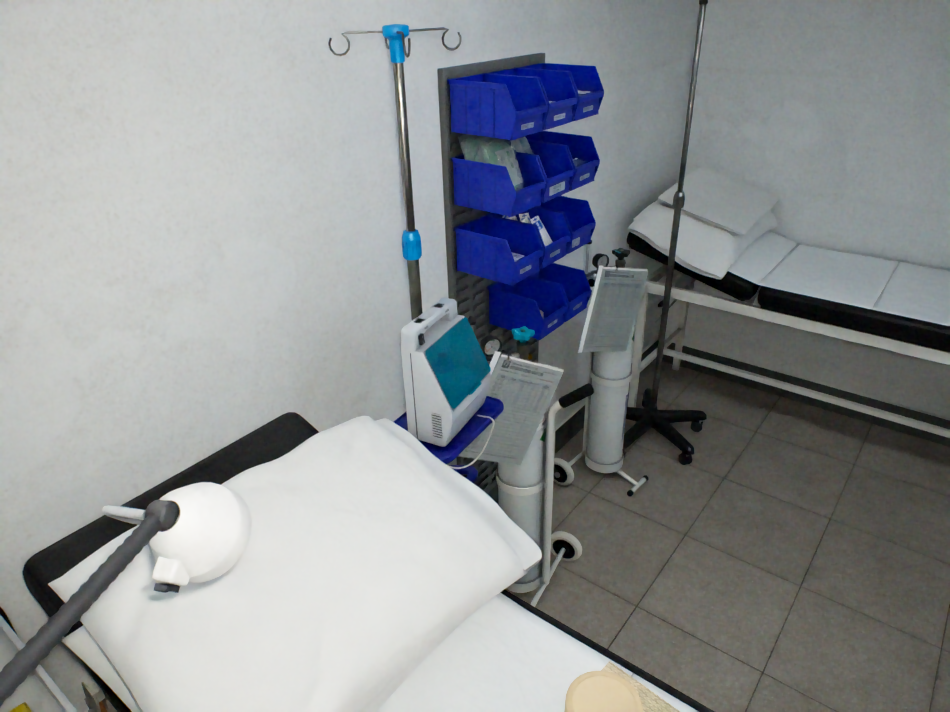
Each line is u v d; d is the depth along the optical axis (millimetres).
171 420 1329
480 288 2023
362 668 873
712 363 2998
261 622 860
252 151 1304
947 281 2440
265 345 1462
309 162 1419
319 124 1412
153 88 1124
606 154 2462
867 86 2487
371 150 1548
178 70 1148
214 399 1396
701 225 2540
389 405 1864
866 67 2466
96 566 907
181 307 1278
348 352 1675
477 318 2041
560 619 2095
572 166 1848
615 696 859
